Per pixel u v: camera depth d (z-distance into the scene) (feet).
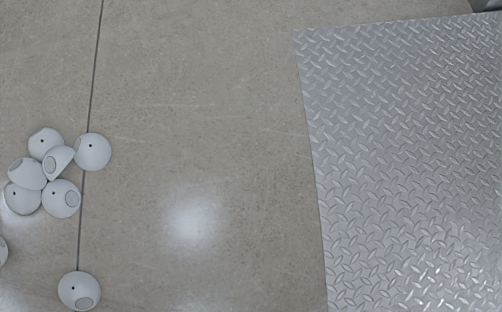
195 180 3.199
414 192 2.921
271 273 2.676
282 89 3.714
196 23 4.204
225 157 3.321
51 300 2.523
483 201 2.711
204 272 2.708
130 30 4.159
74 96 3.694
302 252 2.767
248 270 2.704
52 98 3.678
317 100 3.606
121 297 2.574
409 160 3.113
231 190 3.136
